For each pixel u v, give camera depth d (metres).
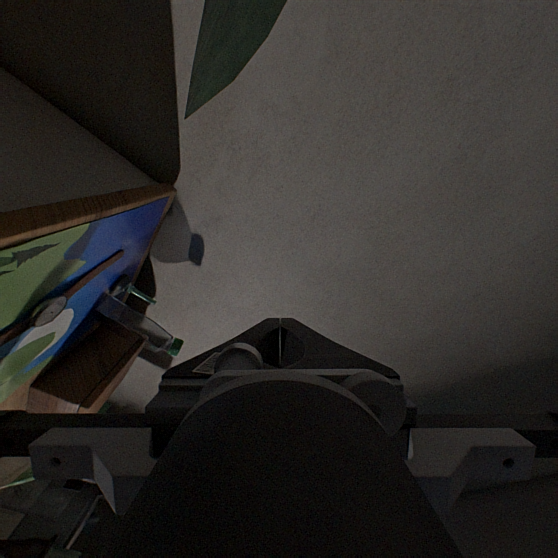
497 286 0.420
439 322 0.477
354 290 0.452
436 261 0.405
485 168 0.323
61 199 0.213
